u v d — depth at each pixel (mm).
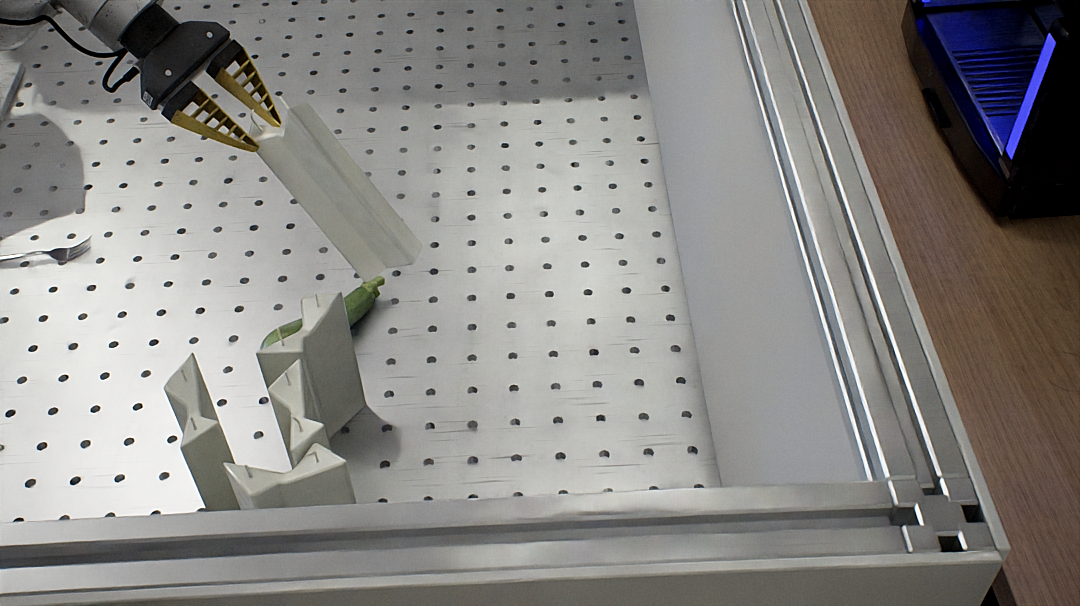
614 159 1654
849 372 606
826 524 546
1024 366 1246
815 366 833
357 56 1849
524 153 1670
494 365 1397
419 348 1419
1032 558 1089
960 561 521
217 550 547
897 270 645
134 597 522
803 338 864
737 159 1087
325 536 545
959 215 1409
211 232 1576
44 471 1312
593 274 1497
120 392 1387
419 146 1688
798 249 703
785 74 773
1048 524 1113
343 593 523
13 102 1792
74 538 544
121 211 1611
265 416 1355
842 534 532
